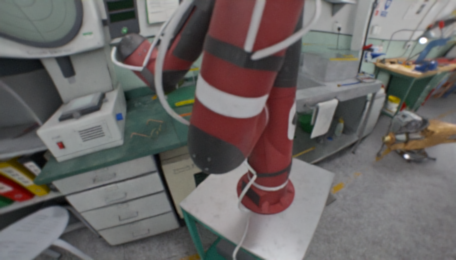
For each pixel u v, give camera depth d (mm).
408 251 999
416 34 2406
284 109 436
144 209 946
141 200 905
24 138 790
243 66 197
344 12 1583
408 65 2199
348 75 1370
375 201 1340
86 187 723
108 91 872
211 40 209
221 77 222
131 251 1067
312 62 1345
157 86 221
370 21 1531
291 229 523
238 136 282
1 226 965
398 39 2257
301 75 1418
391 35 2129
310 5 1399
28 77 706
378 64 2242
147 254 1064
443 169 1600
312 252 1066
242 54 192
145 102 1146
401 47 2408
